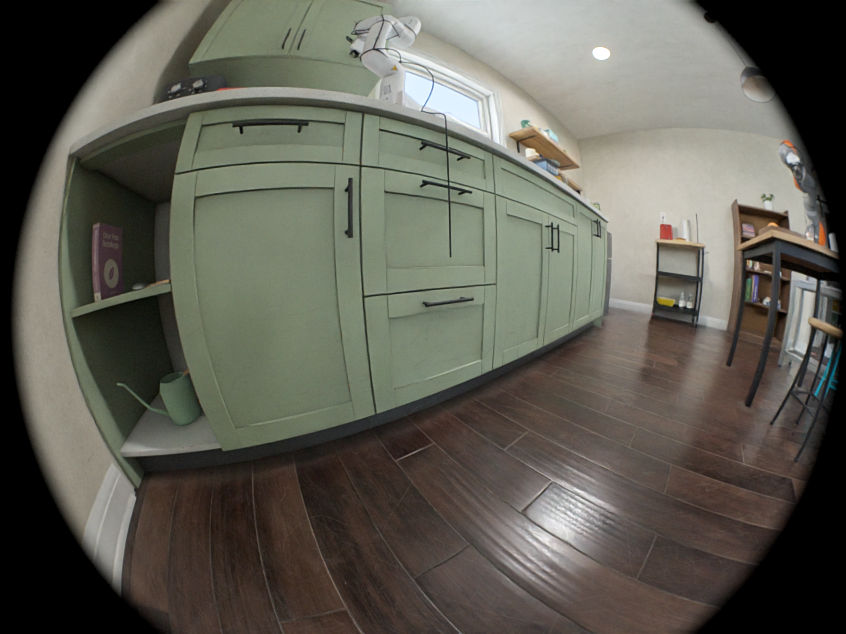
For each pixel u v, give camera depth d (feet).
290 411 1.518
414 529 1.121
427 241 1.940
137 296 0.758
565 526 0.970
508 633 0.354
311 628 0.333
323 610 0.473
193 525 0.649
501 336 2.700
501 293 2.562
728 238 3.301
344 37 1.564
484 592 0.645
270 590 0.486
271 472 1.444
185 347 1.000
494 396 2.742
